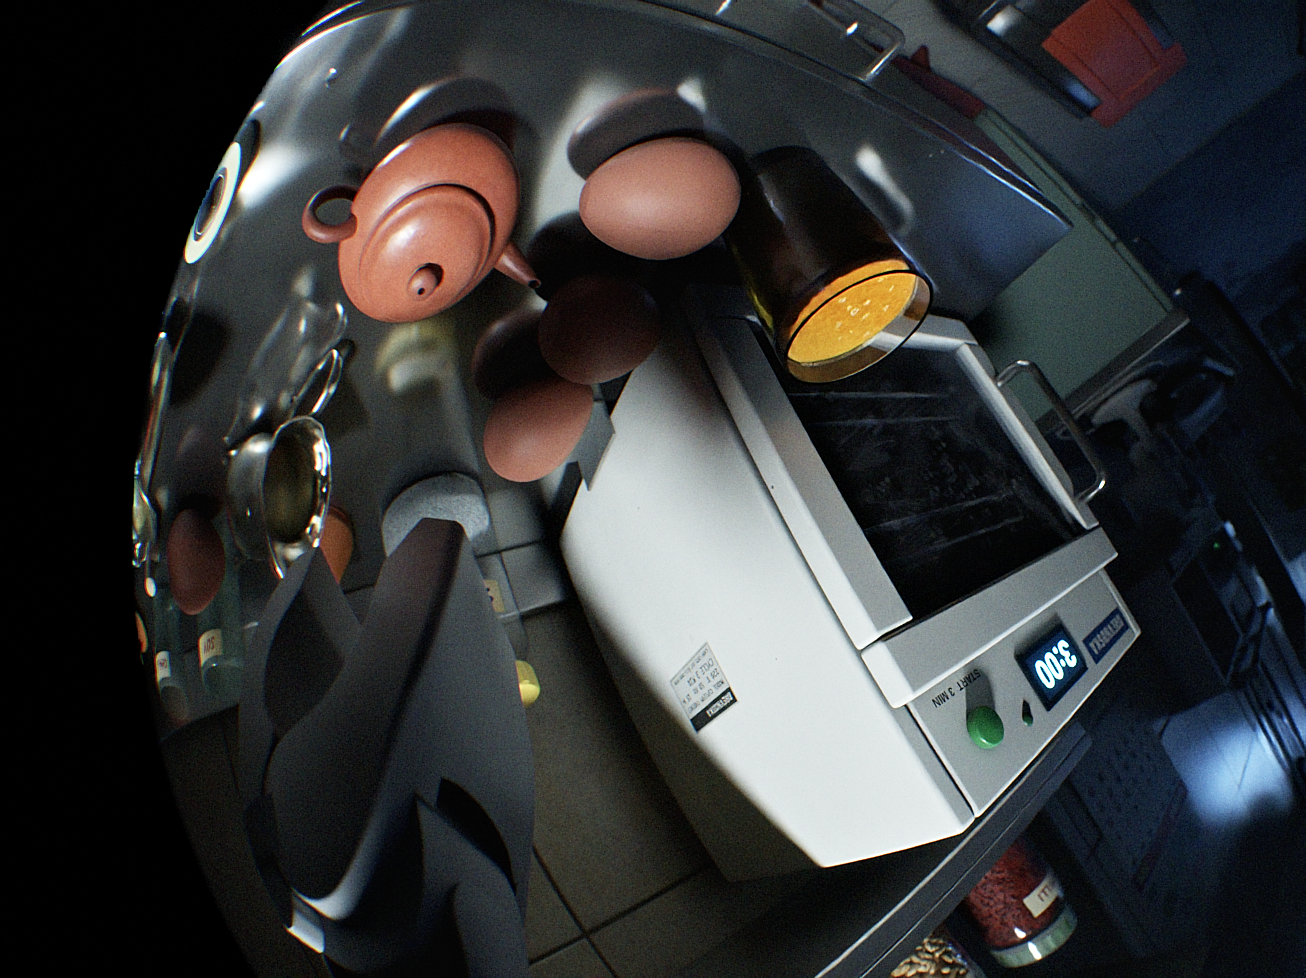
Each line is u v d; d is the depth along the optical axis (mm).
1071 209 1109
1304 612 3179
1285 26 1277
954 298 529
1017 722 328
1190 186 2313
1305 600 3329
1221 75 1531
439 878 67
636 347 265
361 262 103
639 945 343
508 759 123
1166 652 1237
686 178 198
